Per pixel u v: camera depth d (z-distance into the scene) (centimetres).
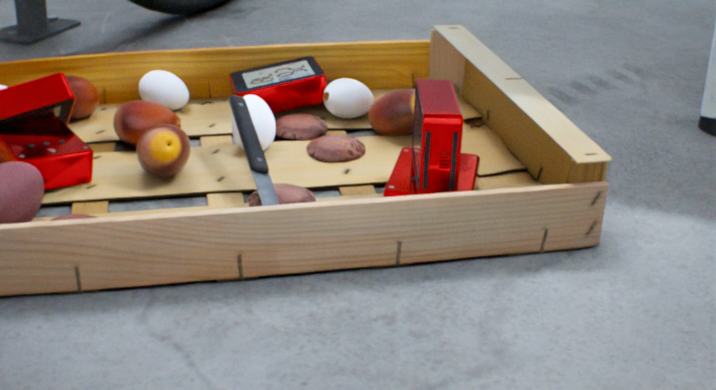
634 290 66.7
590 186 69.7
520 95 82.1
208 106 98.0
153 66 97.4
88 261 62.8
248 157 77.5
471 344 59.9
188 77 98.9
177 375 55.7
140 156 77.9
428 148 68.6
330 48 101.2
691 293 66.4
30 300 62.7
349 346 59.4
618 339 60.8
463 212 68.1
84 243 62.2
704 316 63.5
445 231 68.5
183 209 75.4
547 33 132.6
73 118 92.0
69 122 92.8
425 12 141.2
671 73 117.3
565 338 60.8
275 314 62.5
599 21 140.9
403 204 66.6
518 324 62.3
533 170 84.1
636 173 86.6
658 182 84.9
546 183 81.3
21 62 93.8
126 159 84.4
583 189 69.7
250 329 60.7
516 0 151.4
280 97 94.4
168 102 94.7
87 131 90.6
